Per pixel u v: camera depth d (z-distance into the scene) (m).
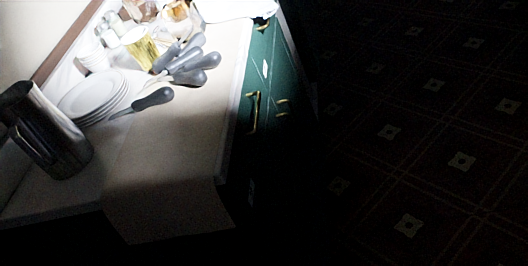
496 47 2.129
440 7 2.545
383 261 1.536
